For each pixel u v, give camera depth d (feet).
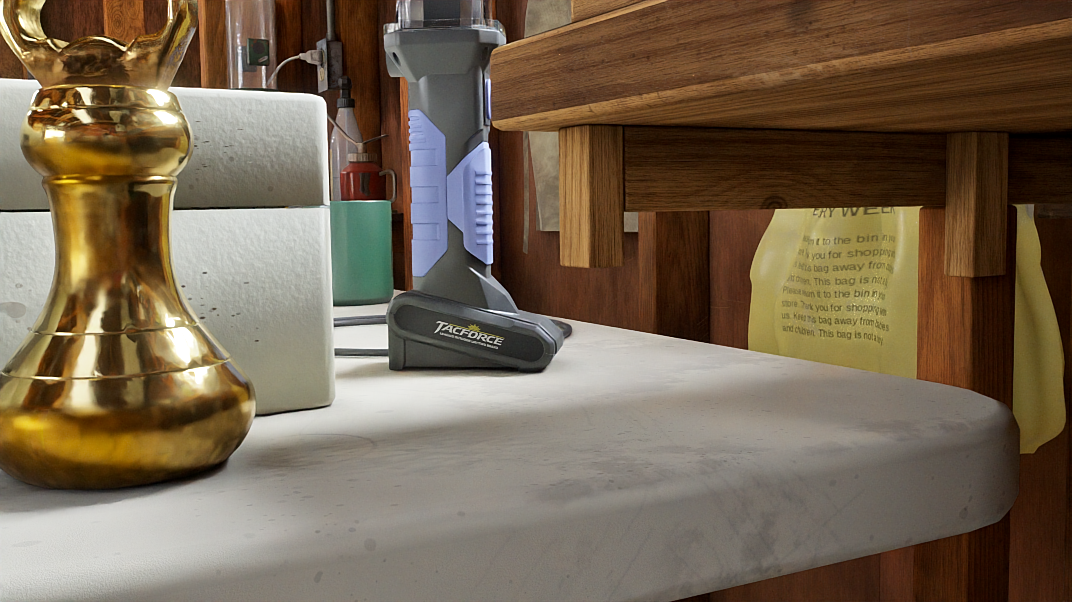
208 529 0.952
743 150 1.606
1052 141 1.947
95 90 1.086
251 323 1.451
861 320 2.826
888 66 0.918
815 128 1.648
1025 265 2.624
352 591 0.950
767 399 1.538
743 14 1.063
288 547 0.927
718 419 1.401
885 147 1.747
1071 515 2.767
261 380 1.464
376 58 7.899
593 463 1.173
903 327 2.668
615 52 1.272
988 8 0.811
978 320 1.884
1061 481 3.106
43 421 1.045
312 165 1.487
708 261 4.518
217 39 5.004
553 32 1.410
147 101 1.112
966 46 0.837
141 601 0.863
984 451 1.347
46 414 1.046
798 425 1.356
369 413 1.480
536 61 1.446
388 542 0.968
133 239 1.125
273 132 1.452
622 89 1.263
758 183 1.625
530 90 1.466
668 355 2.003
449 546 0.993
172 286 1.164
